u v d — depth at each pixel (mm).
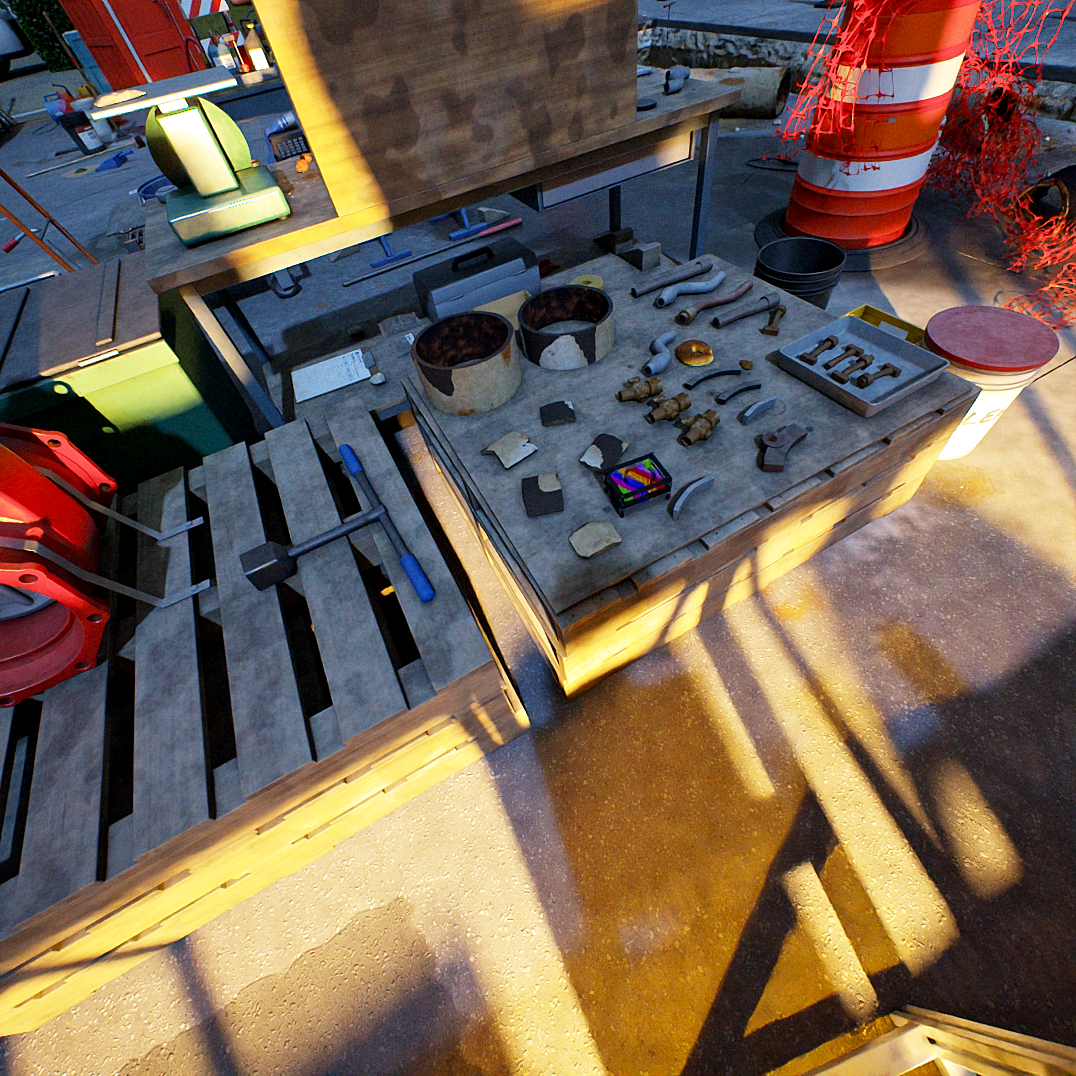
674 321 1580
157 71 7505
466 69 1224
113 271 1561
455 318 1469
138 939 993
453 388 1343
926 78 2010
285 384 1905
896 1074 763
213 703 1086
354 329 2036
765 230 2740
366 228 1381
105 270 1576
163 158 1330
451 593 1033
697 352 1425
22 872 802
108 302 1416
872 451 1167
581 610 1001
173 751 896
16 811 1010
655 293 1699
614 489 1085
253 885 1077
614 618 1057
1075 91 3863
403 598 1039
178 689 971
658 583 1051
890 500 1466
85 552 999
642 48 7477
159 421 1435
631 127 1500
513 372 1401
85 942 890
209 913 1062
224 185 1286
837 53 2140
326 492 1266
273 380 1932
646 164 1685
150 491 1351
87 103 6562
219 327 1362
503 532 1149
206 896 1007
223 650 1166
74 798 865
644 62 7662
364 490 1220
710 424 1225
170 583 1141
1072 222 2404
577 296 1585
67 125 5941
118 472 1478
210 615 1115
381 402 1758
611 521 1116
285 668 972
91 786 874
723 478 1154
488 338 1514
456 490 1619
